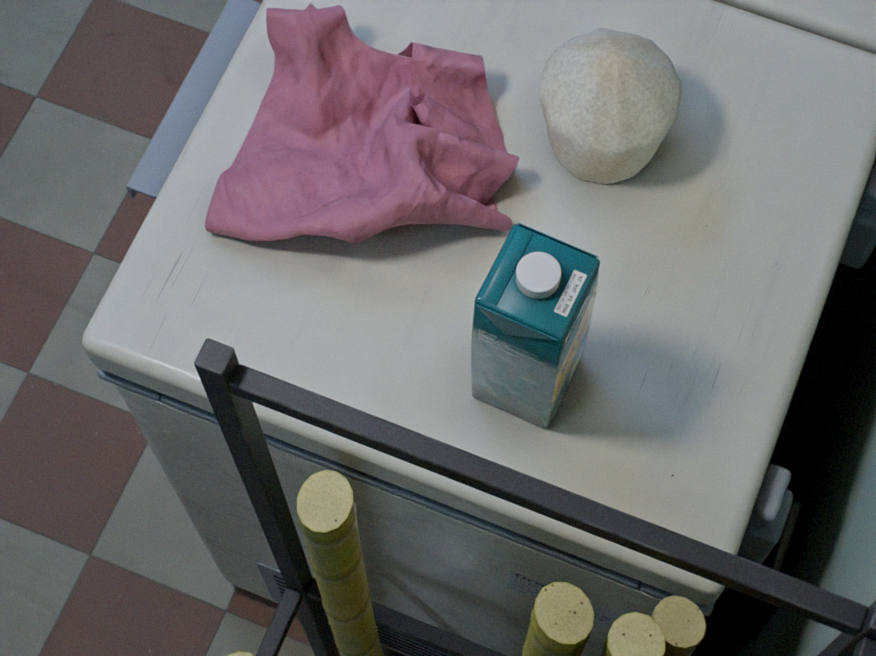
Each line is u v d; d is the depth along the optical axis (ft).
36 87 8.048
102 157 7.895
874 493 4.293
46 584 7.066
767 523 4.370
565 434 4.333
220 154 4.665
